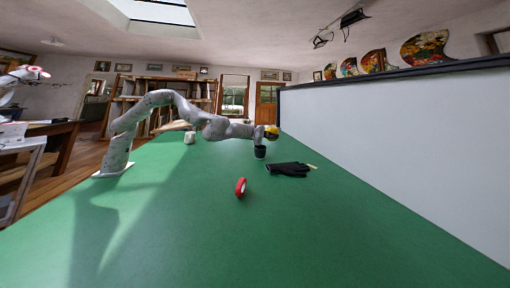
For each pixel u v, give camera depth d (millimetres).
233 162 805
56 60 3698
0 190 1396
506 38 1317
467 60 382
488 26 1383
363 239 383
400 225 429
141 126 3137
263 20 1796
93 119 4615
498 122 351
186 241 366
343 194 561
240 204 495
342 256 341
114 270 302
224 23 1897
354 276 303
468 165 387
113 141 677
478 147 375
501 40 1341
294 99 1381
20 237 365
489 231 349
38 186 1468
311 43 2516
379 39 2208
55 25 2091
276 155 917
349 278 299
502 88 350
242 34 2223
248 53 3210
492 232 346
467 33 1502
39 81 3528
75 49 3258
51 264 310
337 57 3167
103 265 310
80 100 3629
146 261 320
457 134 410
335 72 3288
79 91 3645
